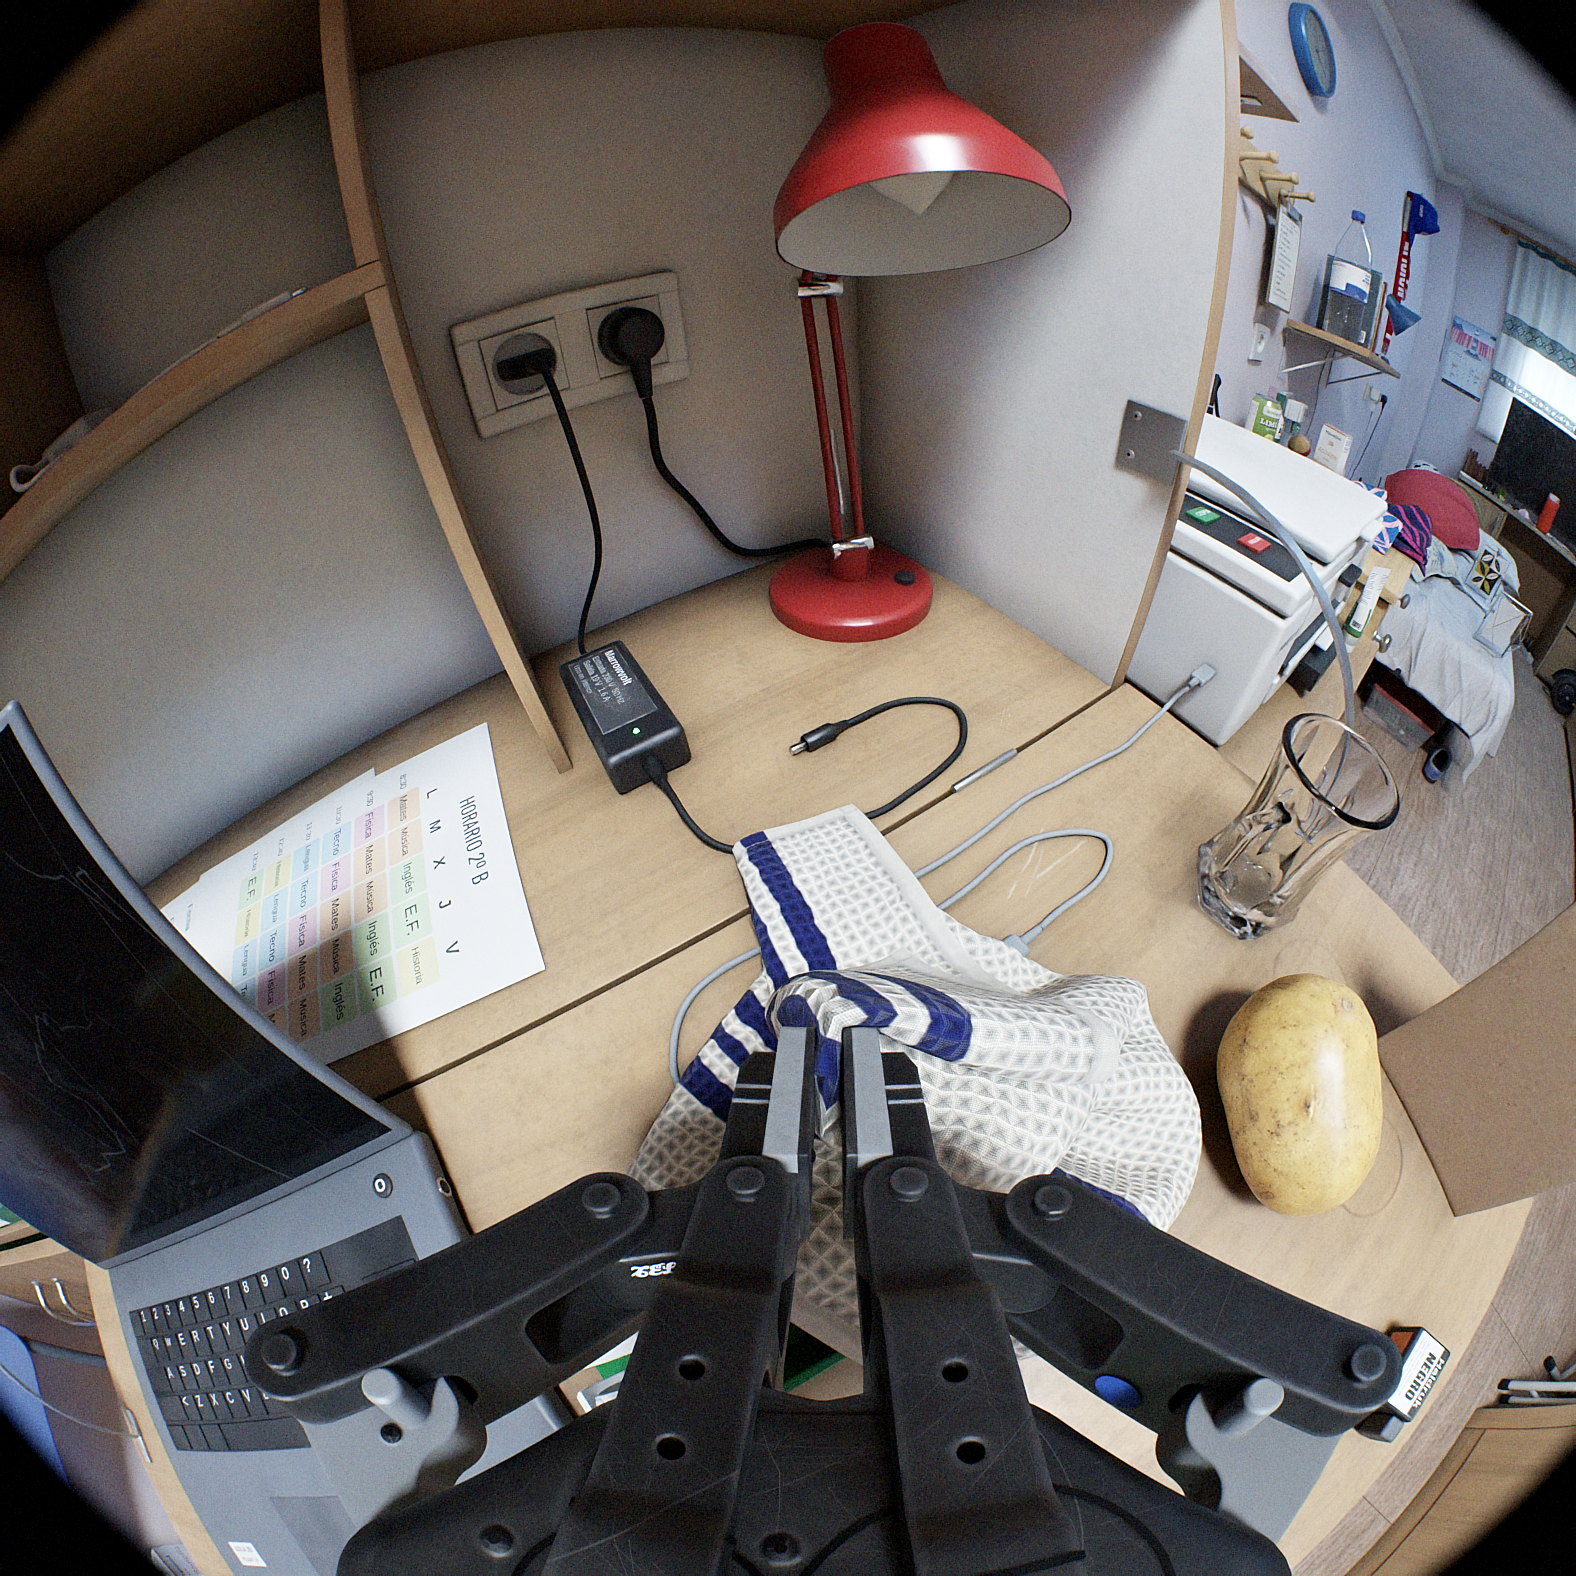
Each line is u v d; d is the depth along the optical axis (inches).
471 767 13.83
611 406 13.36
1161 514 10.63
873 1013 4.09
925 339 13.41
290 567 10.75
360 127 3.63
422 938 10.52
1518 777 42.73
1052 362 10.73
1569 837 34.14
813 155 5.51
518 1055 8.96
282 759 13.45
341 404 9.20
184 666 9.88
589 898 11.16
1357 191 19.55
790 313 13.90
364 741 15.05
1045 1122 4.85
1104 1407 4.30
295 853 12.17
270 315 4.31
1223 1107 7.31
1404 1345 2.58
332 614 12.27
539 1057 8.95
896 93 4.75
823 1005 4.22
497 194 7.76
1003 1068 4.69
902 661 15.49
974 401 13.40
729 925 10.65
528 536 14.53
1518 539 57.30
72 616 6.55
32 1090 2.37
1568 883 30.29
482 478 12.70
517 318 10.12
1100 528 12.29
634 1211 2.29
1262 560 11.63
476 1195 7.17
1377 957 8.36
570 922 10.80
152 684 9.34
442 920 10.81
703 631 17.05
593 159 8.18
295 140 3.76
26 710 6.17
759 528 18.68
